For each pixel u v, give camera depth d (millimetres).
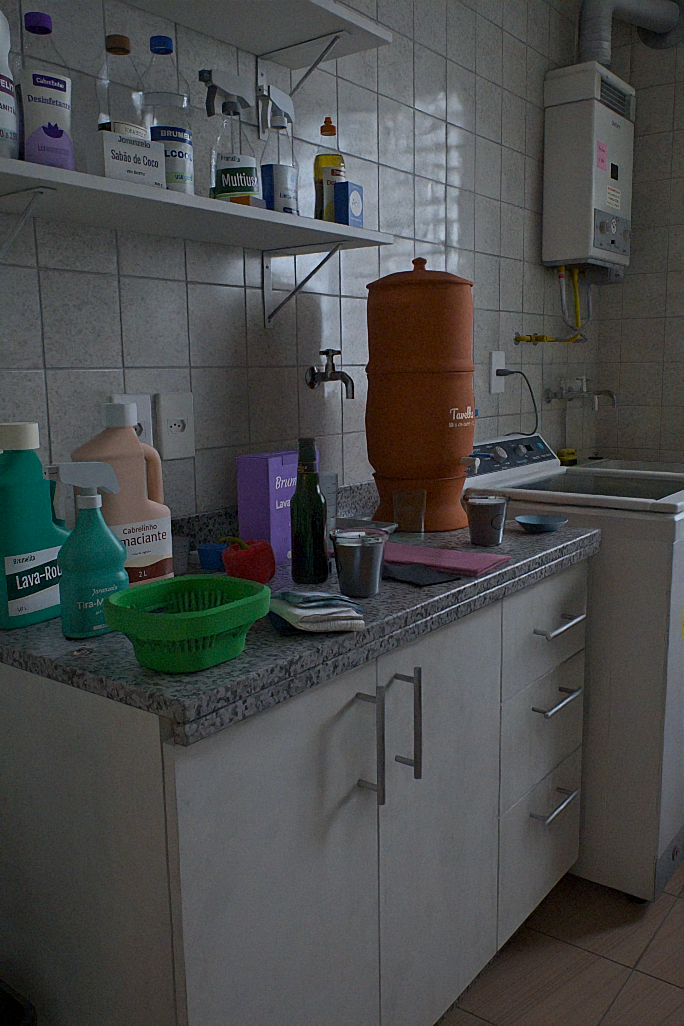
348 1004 1250
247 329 1714
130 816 992
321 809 1156
